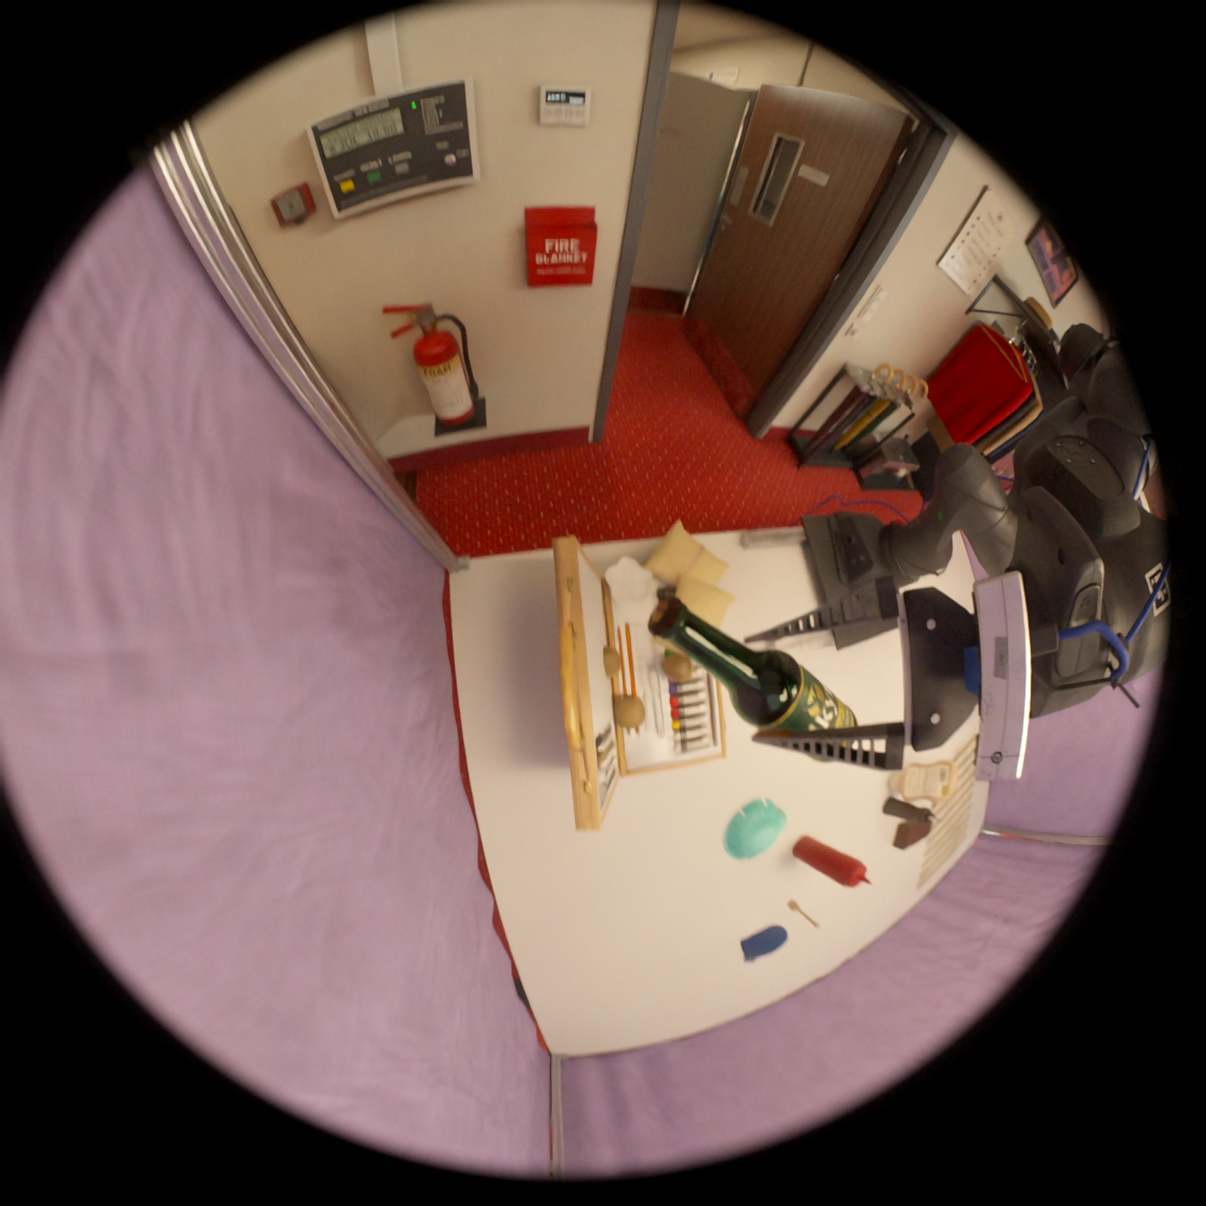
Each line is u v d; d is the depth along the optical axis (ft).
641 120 0.816
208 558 0.351
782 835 1.477
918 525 1.222
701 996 1.046
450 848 1.095
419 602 1.464
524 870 1.423
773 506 5.367
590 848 1.478
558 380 4.081
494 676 1.732
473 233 1.895
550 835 1.496
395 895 0.617
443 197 1.445
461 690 1.702
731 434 5.786
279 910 0.259
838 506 5.494
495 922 3.317
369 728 0.829
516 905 1.346
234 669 0.383
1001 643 0.183
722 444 5.692
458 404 3.515
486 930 1.095
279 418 0.535
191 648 0.294
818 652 1.817
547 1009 1.033
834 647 1.829
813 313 3.292
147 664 0.202
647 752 1.573
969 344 1.936
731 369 5.521
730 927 1.274
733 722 1.694
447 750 1.437
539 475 5.308
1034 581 0.178
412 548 1.416
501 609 1.833
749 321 4.432
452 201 1.509
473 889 1.231
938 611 0.356
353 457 0.811
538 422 4.870
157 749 0.184
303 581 0.638
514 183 1.451
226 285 0.214
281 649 0.524
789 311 3.447
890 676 1.773
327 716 0.643
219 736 0.315
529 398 4.333
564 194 1.620
